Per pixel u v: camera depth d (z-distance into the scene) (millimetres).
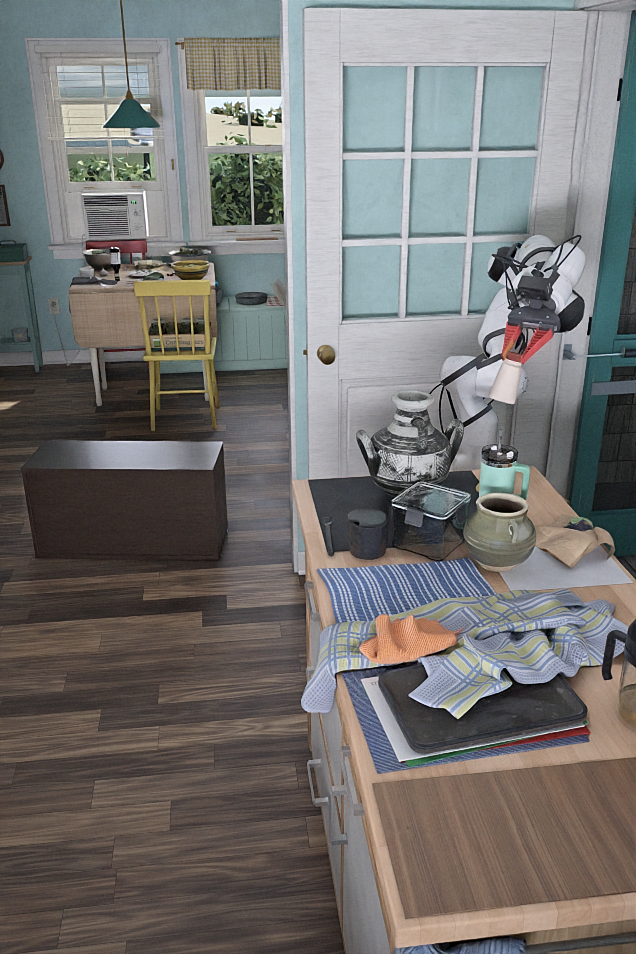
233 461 4521
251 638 3049
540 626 1473
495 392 1888
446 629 1497
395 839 1102
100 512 3490
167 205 5850
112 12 5333
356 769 1242
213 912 2027
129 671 2878
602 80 2789
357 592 1651
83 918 2014
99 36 5378
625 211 2944
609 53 2758
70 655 2961
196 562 3547
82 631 3094
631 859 1071
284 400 5418
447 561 1756
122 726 2627
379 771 1213
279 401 5401
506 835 1107
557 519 1934
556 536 1816
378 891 1281
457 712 1285
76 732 2603
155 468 3395
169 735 2589
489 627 1460
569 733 1281
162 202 5878
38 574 3463
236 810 2316
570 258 1969
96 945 1949
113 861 2163
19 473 4390
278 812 2309
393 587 1665
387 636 1412
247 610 3215
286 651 2977
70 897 2067
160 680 2833
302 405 3178
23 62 5384
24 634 3078
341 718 1621
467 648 1421
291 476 3314
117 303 5015
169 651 2980
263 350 5983
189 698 2748
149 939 1963
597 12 2703
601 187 2934
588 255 3028
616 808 1148
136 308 5041
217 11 5404
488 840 1100
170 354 4784
